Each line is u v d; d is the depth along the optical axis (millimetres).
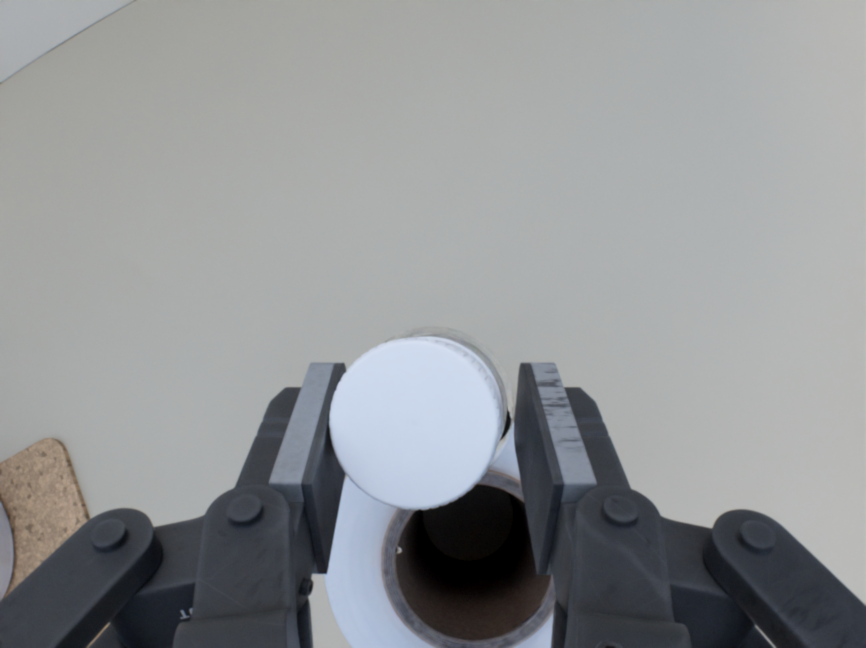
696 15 367
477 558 297
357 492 184
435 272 335
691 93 352
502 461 183
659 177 340
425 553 259
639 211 335
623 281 326
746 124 345
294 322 334
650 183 339
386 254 340
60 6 375
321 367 109
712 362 311
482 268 334
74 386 336
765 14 365
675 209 334
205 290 343
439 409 91
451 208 344
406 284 335
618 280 326
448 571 260
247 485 79
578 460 85
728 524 70
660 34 365
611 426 308
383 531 180
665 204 335
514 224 339
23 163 379
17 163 380
